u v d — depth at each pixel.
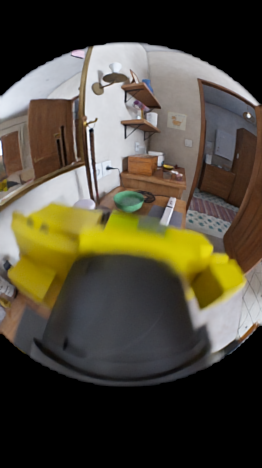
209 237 1.321
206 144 2.008
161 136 0.999
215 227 1.483
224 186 2.050
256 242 0.485
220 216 1.721
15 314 0.091
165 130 0.934
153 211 0.521
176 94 0.575
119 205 0.457
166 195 0.685
